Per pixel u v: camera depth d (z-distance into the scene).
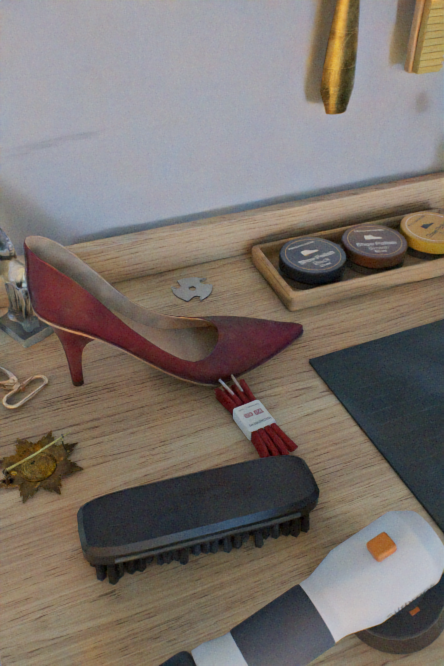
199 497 0.455
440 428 0.558
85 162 0.660
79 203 0.685
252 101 0.691
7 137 0.615
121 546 0.425
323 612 0.363
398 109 0.770
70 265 0.550
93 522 0.438
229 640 0.365
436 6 0.646
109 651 0.414
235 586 0.449
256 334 0.613
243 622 0.374
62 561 0.462
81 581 0.451
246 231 0.747
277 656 0.355
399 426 0.559
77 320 0.521
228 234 0.739
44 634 0.422
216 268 0.744
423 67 0.682
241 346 0.601
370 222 0.784
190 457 0.535
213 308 0.687
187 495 0.456
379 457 0.537
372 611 0.363
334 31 0.636
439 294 0.711
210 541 0.444
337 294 0.692
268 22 0.645
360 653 0.415
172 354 0.597
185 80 0.648
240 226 0.739
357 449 0.543
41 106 0.610
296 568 0.460
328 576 0.372
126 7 0.586
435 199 0.833
